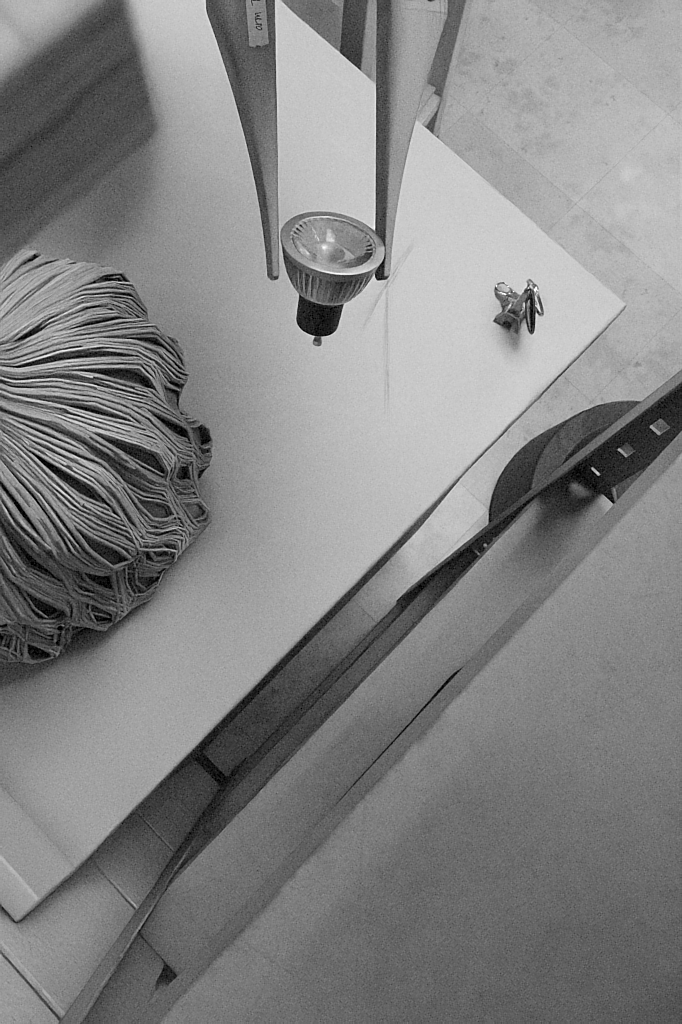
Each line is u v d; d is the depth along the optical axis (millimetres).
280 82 667
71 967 476
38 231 76
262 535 590
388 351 622
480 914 216
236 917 236
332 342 622
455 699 228
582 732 227
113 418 405
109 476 415
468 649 587
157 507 484
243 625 576
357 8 938
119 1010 442
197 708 564
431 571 1182
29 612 444
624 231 1663
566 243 1653
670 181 1690
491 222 647
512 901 217
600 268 1644
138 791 551
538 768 224
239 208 643
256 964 212
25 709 560
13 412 383
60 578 440
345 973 212
